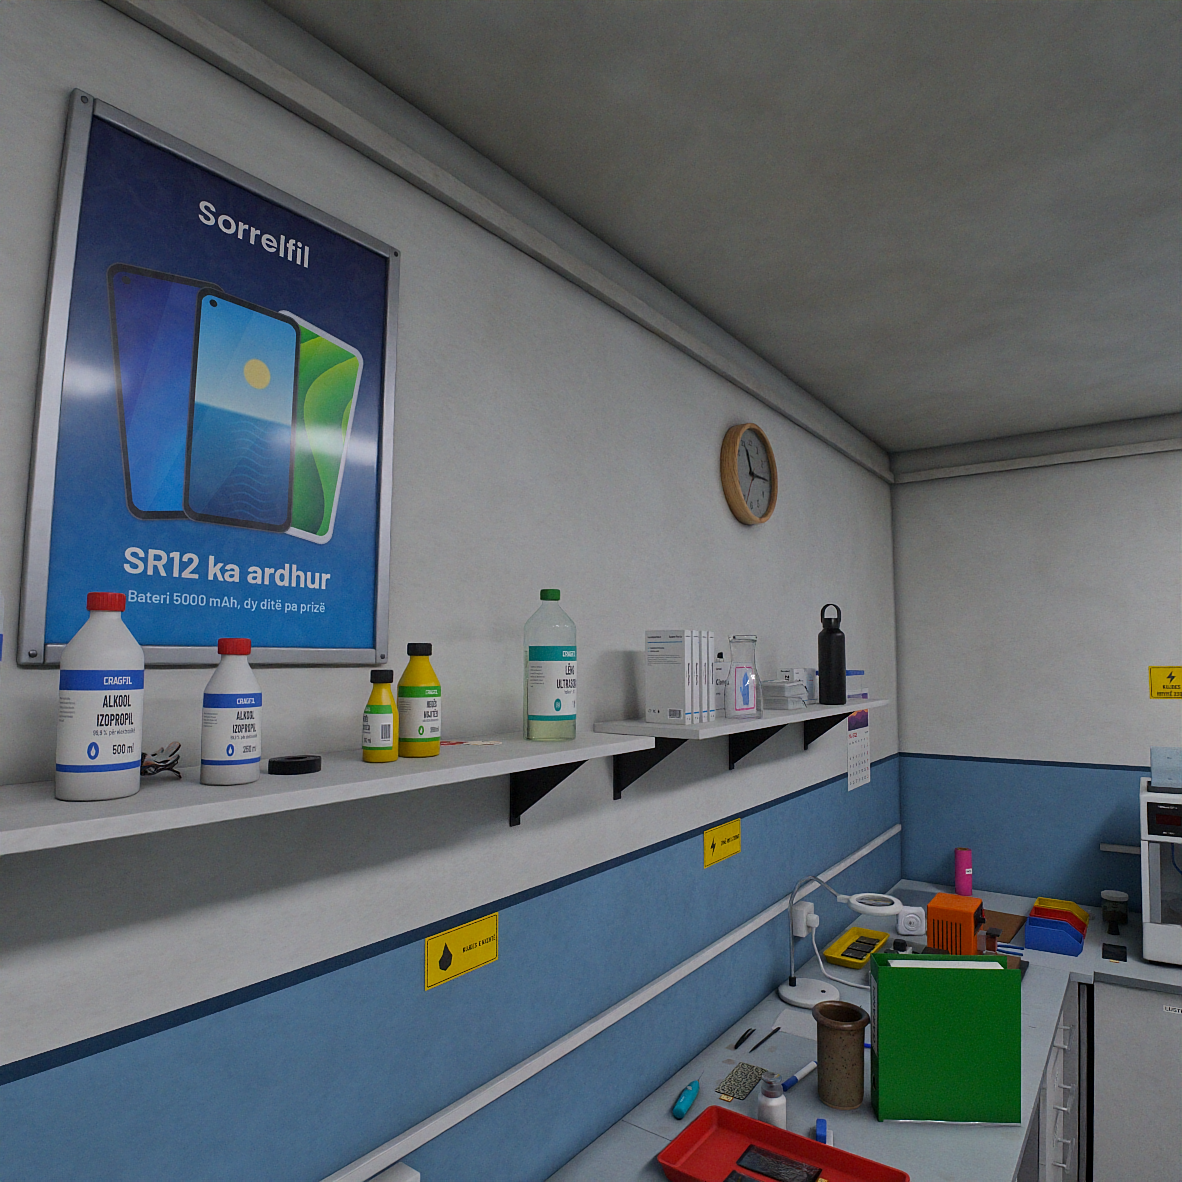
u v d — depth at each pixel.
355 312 1.103
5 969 0.721
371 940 1.075
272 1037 0.945
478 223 1.325
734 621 2.050
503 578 1.338
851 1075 1.545
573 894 1.446
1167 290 1.808
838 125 1.264
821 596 2.589
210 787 0.749
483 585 1.297
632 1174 1.349
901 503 3.334
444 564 1.229
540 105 1.223
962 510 3.180
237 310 0.955
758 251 1.681
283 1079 0.952
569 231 1.546
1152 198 1.435
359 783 0.797
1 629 0.629
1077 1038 2.179
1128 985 2.145
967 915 2.224
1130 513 2.814
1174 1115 2.059
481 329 1.324
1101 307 1.913
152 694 0.857
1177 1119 2.054
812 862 2.414
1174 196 1.424
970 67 1.121
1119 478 2.844
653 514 1.747
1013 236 1.594
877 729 3.027
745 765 2.060
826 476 2.694
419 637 1.179
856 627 2.874
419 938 1.145
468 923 1.225
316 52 1.071
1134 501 2.809
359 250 1.113
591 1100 1.455
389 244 1.168
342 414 1.078
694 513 1.903
